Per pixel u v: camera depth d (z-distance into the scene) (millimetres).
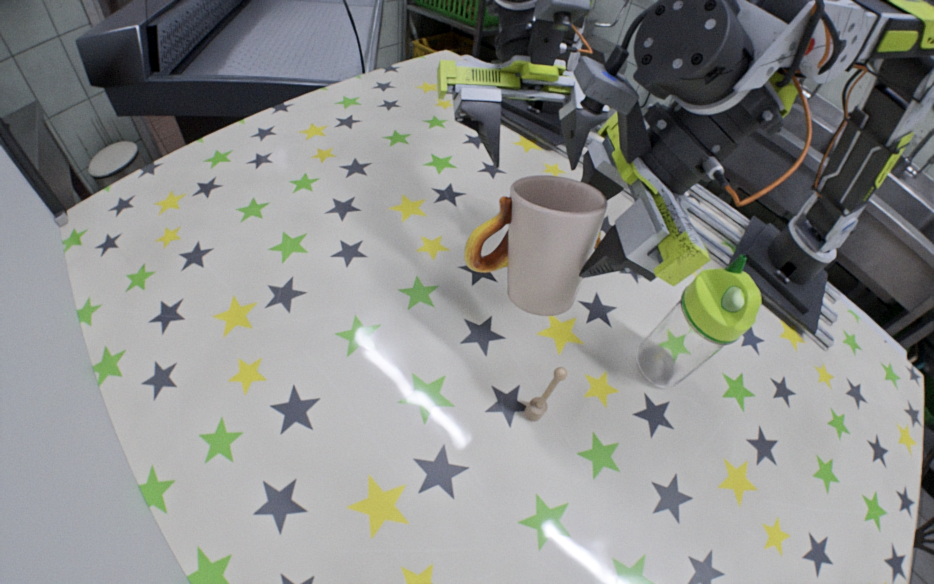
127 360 379
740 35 167
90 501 216
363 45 1389
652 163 262
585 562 332
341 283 489
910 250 935
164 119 2110
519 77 356
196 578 270
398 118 730
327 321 454
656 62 195
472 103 338
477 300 500
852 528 357
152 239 488
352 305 472
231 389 386
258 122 683
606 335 493
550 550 337
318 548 311
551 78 345
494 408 419
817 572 325
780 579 322
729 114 220
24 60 905
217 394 380
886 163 327
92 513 209
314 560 304
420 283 504
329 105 739
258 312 447
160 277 453
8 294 250
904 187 1140
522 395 432
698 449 413
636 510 366
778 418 446
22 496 151
